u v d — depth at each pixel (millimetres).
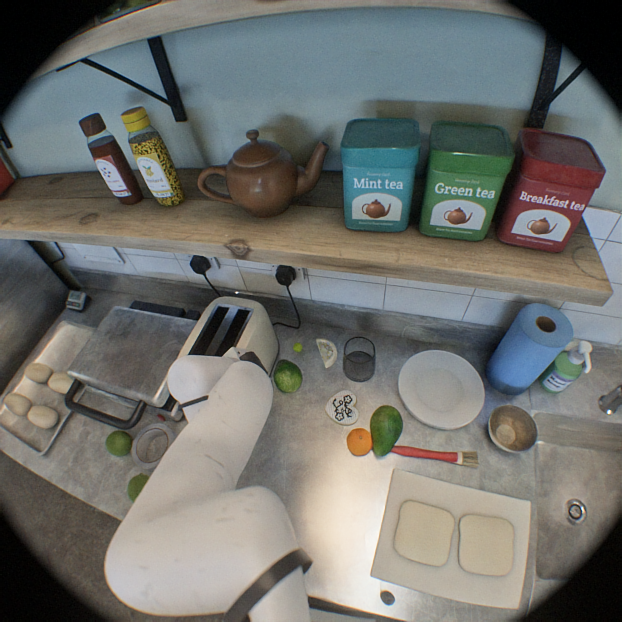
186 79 515
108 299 1138
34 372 905
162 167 508
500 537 567
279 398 834
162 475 272
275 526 214
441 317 813
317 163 476
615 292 597
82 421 843
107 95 567
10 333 981
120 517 681
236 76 495
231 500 223
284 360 848
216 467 301
